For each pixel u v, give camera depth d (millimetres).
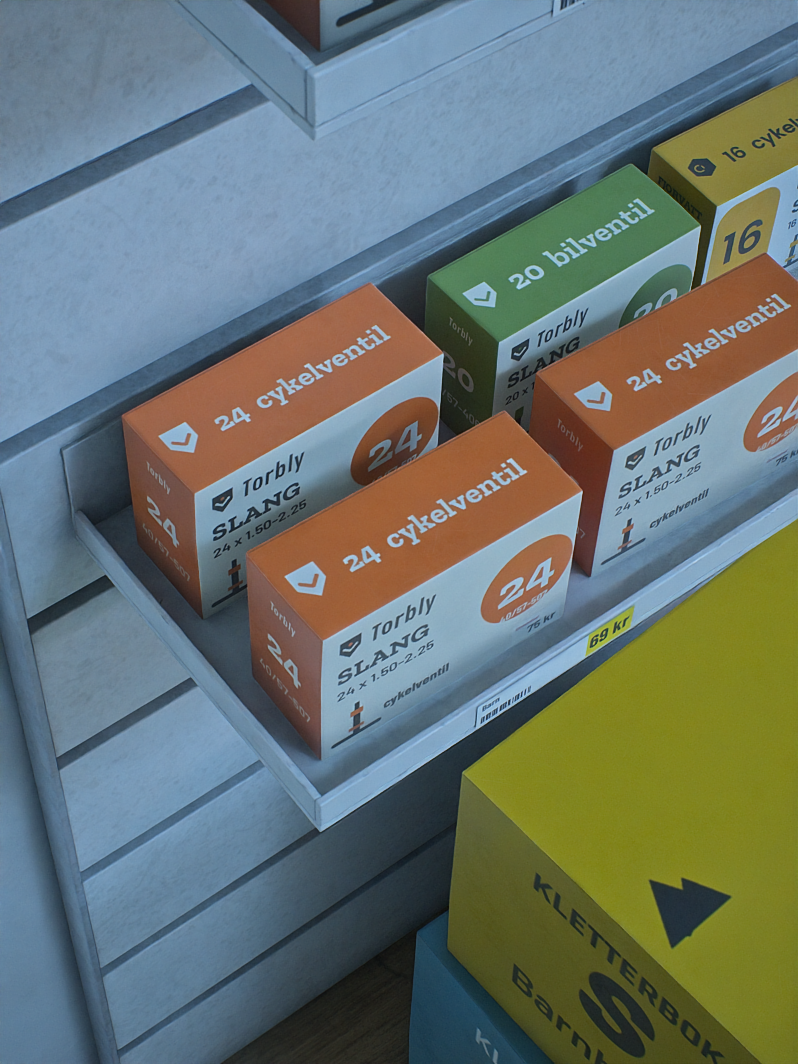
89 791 869
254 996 1143
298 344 697
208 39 446
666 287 755
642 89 776
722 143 773
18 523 711
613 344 700
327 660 633
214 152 645
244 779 956
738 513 748
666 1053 872
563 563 688
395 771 673
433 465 666
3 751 841
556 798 874
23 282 630
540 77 729
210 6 437
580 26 724
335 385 686
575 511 667
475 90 710
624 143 794
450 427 767
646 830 866
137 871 948
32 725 816
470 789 883
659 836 864
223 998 1116
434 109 703
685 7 758
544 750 888
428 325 740
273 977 1142
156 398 680
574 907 864
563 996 929
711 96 811
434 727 673
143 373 709
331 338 699
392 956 1223
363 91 428
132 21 585
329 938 1156
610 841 862
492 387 724
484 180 750
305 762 680
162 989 1056
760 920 842
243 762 942
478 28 438
